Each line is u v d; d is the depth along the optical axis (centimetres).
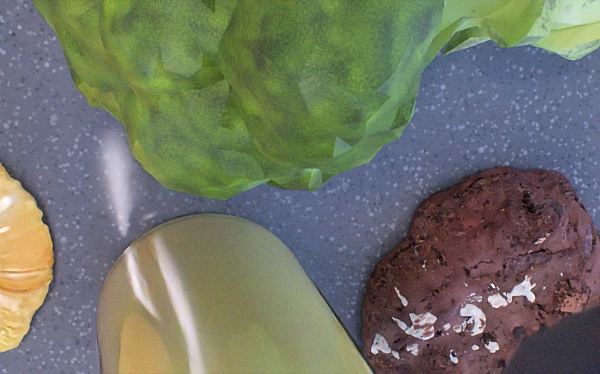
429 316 36.6
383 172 36.8
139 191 35.1
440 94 36.5
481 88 36.7
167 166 24.9
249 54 21.4
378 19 20.4
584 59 37.3
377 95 21.2
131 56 22.9
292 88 21.1
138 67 22.9
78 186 34.7
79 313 35.7
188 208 35.6
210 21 22.2
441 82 36.4
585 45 31.8
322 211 36.6
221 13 22.1
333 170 24.2
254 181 26.0
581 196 38.6
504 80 36.9
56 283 35.3
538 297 37.2
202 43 22.5
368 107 21.3
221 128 23.6
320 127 21.7
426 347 37.0
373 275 37.2
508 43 29.4
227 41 22.1
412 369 37.2
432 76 36.3
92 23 23.6
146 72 23.0
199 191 25.6
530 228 36.4
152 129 24.6
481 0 29.3
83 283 35.5
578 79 37.4
